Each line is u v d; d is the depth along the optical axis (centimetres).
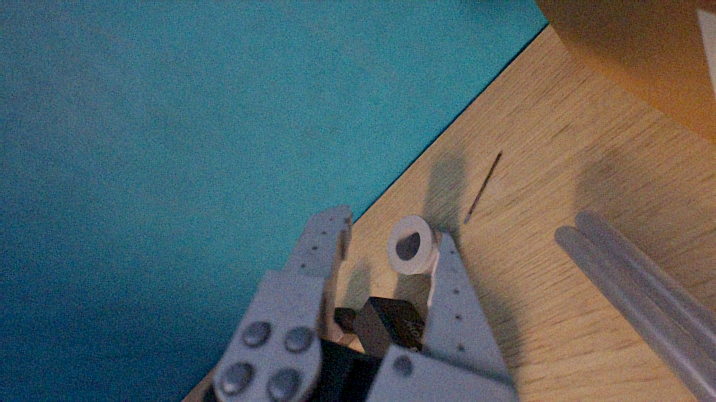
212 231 33.0
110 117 22.0
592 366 15.5
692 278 13.7
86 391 56.1
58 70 19.2
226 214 31.6
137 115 22.3
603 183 17.4
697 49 9.5
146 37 19.0
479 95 27.9
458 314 9.0
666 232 14.8
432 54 24.0
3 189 24.2
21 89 19.5
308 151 28.1
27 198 25.2
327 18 20.5
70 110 21.1
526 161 21.4
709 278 13.3
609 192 17.0
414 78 25.2
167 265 35.4
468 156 25.5
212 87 22.1
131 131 23.1
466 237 23.4
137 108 22.0
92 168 24.6
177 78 21.1
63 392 54.2
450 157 27.0
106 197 26.8
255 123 24.9
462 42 23.9
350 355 7.5
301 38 21.1
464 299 9.5
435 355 7.8
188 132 24.2
